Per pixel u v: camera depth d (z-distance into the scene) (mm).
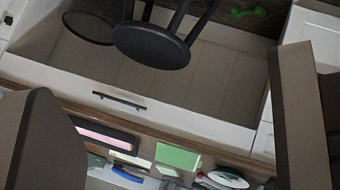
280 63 86
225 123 2026
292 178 72
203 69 2662
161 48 2136
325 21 2198
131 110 2067
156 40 2095
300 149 74
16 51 2324
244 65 2661
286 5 2442
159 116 2052
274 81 84
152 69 2674
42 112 100
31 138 94
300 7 2233
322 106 83
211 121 2033
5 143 93
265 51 2673
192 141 1973
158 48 2144
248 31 2722
